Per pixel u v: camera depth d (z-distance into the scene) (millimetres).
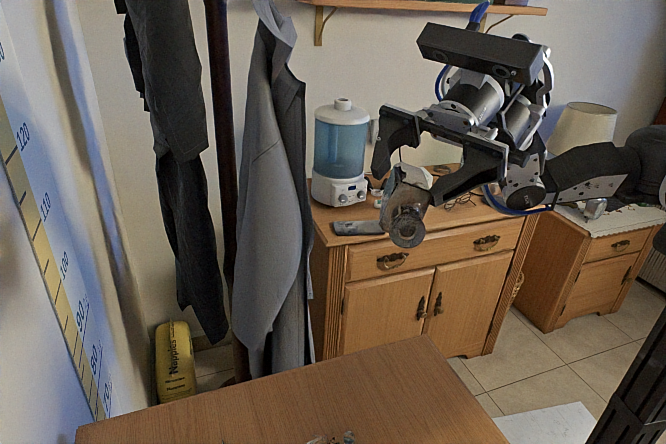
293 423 535
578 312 2013
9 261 438
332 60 1390
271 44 817
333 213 1335
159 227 1448
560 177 642
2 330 399
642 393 672
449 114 439
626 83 1953
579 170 626
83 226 798
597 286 1943
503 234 1485
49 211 585
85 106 996
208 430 520
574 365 1827
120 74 1185
